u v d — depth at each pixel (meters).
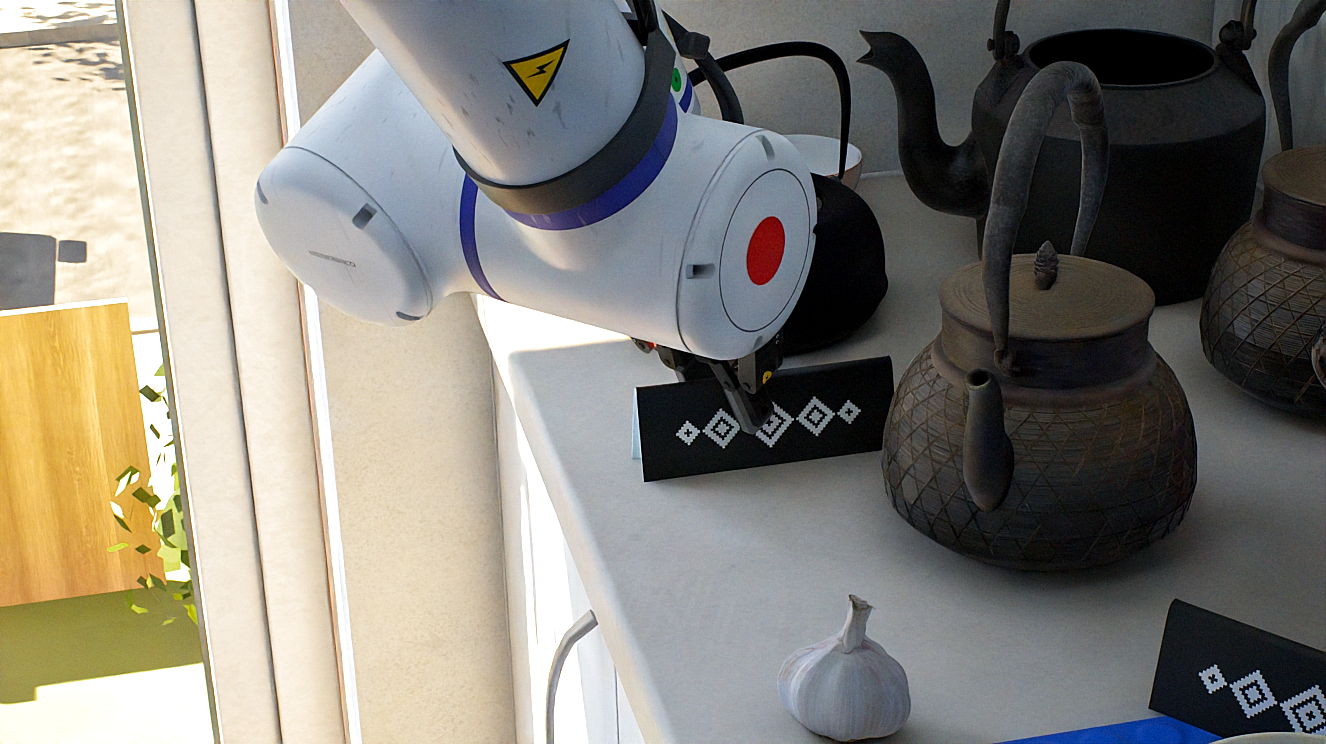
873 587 1.164
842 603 1.151
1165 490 1.144
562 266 0.946
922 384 1.171
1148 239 1.451
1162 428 1.142
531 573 1.619
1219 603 1.141
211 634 2.028
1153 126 1.426
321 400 1.795
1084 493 1.124
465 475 1.745
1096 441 1.123
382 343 1.683
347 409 1.699
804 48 1.434
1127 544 1.143
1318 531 1.204
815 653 1.029
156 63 1.801
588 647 1.387
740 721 1.057
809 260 0.977
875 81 1.684
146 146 1.828
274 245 1.040
